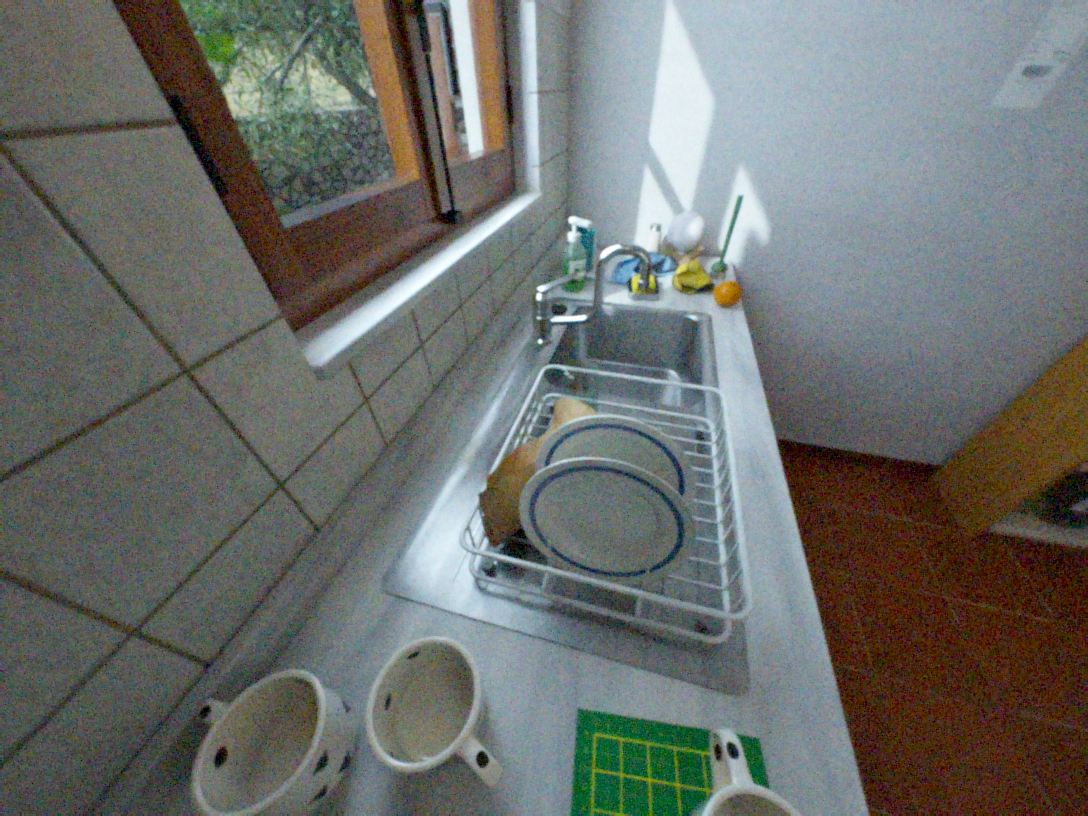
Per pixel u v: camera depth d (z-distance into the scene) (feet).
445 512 1.788
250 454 1.180
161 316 0.903
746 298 4.659
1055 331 4.063
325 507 1.528
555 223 4.128
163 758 1.014
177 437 0.979
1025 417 4.438
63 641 0.833
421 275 1.959
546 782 1.103
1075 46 2.839
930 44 3.008
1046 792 3.154
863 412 5.268
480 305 2.625
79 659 0.865
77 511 0.819
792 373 5.155
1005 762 3.294
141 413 0.898
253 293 1.104
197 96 1.046
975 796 3.139
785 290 4.484
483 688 1.197
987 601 4.309
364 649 1.364
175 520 1.007
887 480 5.615
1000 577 4.516
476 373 2.585
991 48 2.945
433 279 1.937
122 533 0.902
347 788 1.095
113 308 0.819
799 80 3.322
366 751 1.156
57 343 0.749
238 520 1.179
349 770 1.124
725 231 4.238
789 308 4.607
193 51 1.021
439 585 1.529
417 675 1.258
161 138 0.848
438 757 0.946
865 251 4.026
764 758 1.140
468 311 2.463
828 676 1.295
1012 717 3.526
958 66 3.045
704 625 1.358
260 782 1.082
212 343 1.021
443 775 1.115
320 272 1.534
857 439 5.580
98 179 0.765
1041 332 4.102
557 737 1.178
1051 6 2.753
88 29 0.719
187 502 1.028
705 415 2.296
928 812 3.072
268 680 1.070
